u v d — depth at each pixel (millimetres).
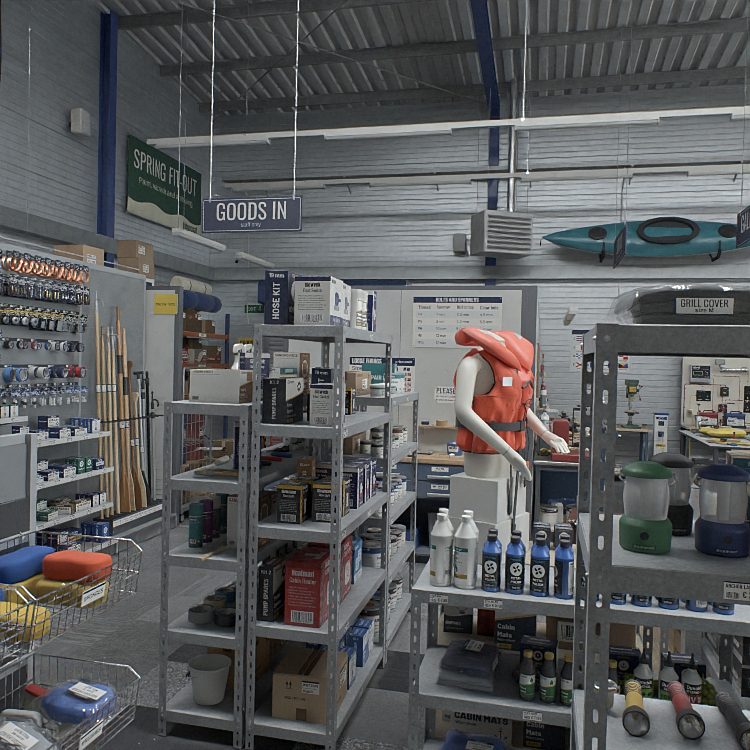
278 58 10501
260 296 12091
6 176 7910
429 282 11837
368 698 3588
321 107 12172
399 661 4039
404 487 4712
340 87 11455
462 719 3044
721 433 8238
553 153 11344
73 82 8977
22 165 8146
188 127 11880
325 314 3010
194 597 5029
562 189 11320
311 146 12282
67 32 8845
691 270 10737
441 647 3006
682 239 10279
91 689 2109
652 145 10998
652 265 10865
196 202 12083
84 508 5720
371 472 3753
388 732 3264
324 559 3114
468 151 11659
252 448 3063
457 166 11702
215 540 3431
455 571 2611
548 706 2509
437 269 11634
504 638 2997
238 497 3081
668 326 1211
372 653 3849
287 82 11290
